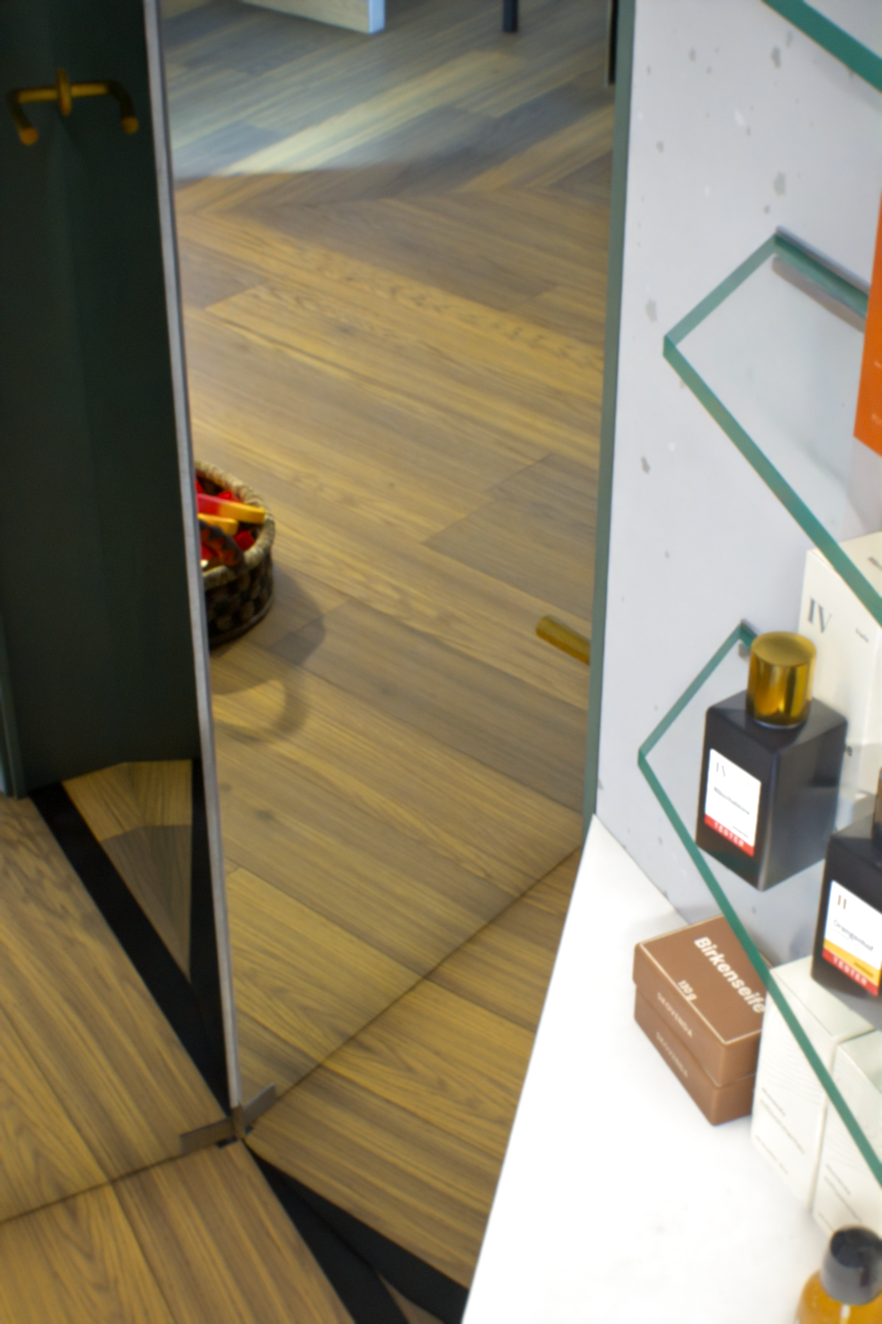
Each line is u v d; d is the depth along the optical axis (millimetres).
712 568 1059
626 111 1027
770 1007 992
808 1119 986
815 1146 986
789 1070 991
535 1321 957
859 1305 908
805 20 673
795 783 852
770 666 833
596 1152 1041
